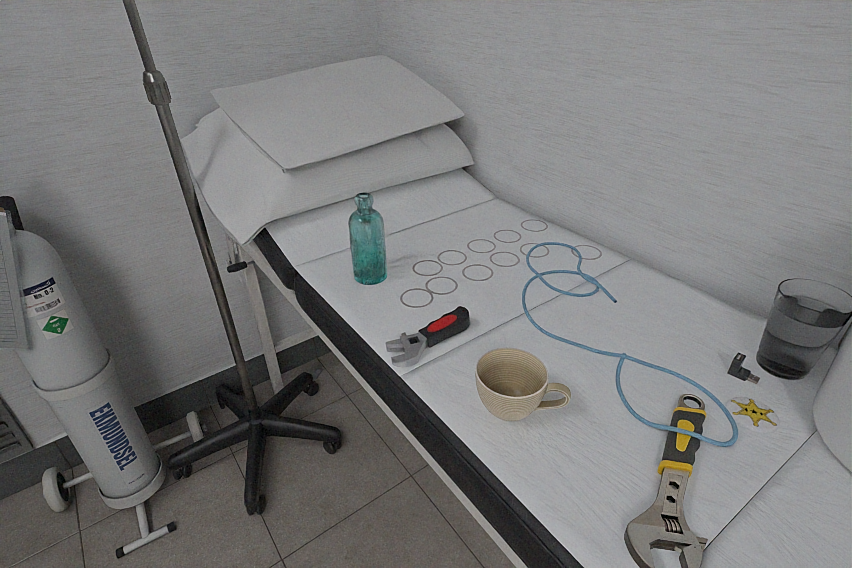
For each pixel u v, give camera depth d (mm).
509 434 615
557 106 1024
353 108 1143
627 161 935
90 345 1107
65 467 1480
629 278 908
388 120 1118
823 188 707
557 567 497
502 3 1054
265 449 1527
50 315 1015
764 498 541
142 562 1256
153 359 1496
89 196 1217
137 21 898
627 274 919
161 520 1346
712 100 783
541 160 1107
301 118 1084
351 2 1381
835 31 645
